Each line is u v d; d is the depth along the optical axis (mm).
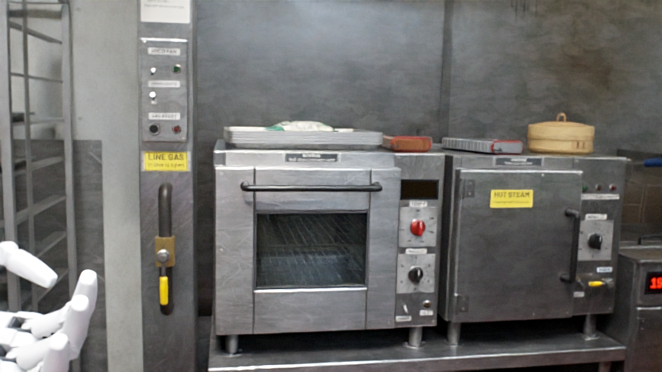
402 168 1711
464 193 1687
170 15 1508
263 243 2250
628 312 1860
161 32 1510
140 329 2397
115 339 2385
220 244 1608
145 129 1500
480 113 2513
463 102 2495
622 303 1890
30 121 1798
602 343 1870
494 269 1744
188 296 1607
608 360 1838
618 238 1856
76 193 2287
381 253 1686
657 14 2591
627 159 2476
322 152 1668
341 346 1813
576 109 2583
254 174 1604
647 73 2618
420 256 1753
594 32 2552
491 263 1740
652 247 1984
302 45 2357
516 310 1773
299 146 1722
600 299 1873
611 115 2615
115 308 2370
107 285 2353
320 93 2392
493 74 2501
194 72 1592
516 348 1822
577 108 2583
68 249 2227
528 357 1789
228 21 2299
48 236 2132
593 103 2593
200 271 2403
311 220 2267
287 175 1614
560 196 1750
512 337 1912
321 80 2386
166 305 1539
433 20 2430
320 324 1683
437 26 2436
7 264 350
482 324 2028
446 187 1787
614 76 2594
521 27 2495
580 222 1713
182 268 1594
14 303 1613
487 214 1719
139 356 2410
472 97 2498
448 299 1786
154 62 1483
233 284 1628
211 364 1660
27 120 1759
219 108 2335
